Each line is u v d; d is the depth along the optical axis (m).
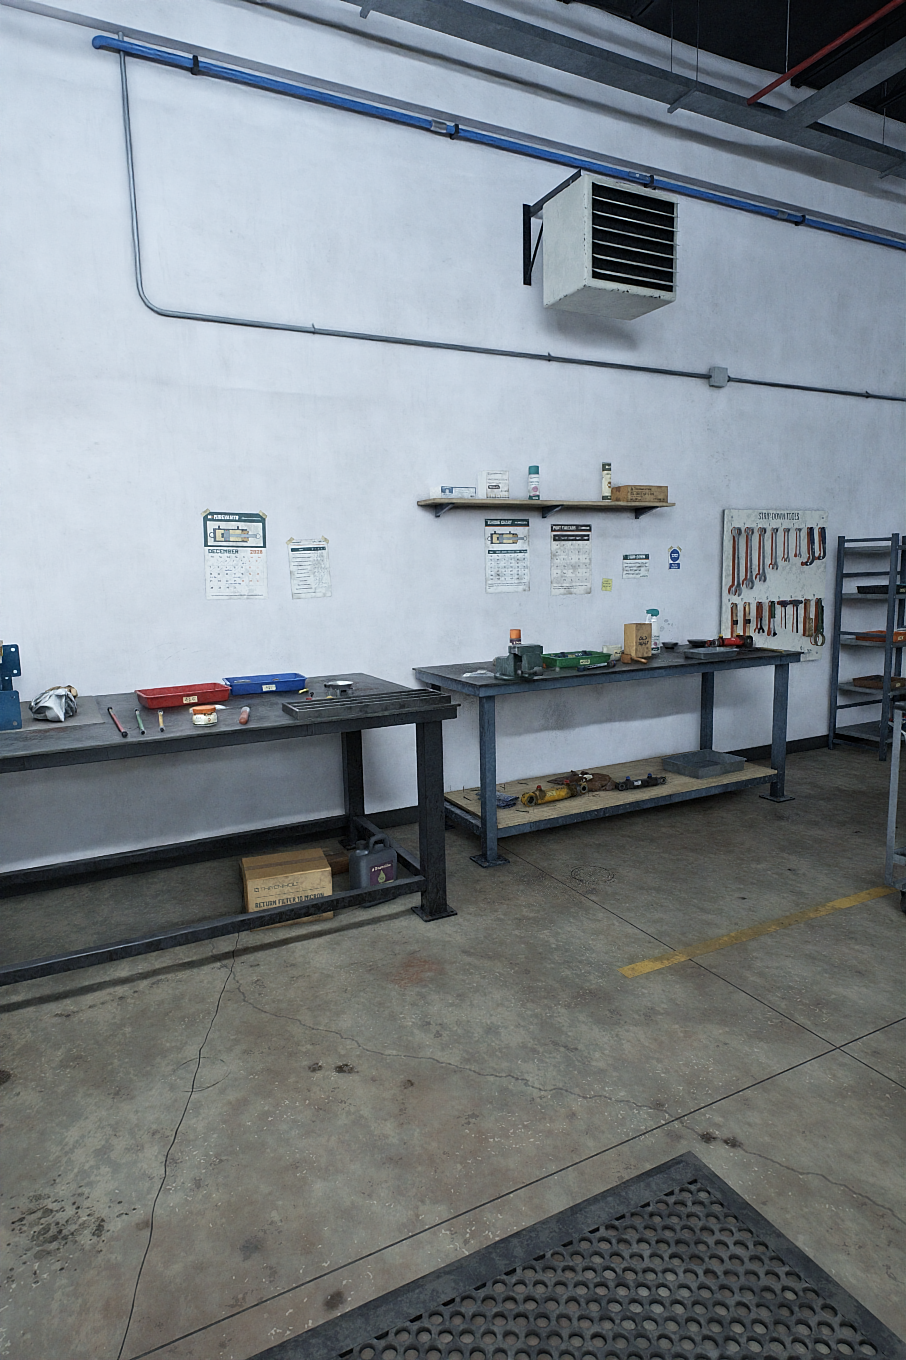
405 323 4.113
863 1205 1.771
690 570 5.209
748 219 5.082
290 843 4.157
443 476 4.315
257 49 3.565
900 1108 2.079
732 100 4.291
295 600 4.020
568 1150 1.958
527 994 2.671
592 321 4.634
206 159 3.590
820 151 4.829
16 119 3.248
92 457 3.522
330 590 4.095
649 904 3.349
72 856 3.680
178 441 3.677
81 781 3.659
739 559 5.352
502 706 4.664
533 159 4.337
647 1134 2.006
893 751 3.101
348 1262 1.656
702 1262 1.637
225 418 3.760
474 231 4.228
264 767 4.049
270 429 3.862
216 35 3.482
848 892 3.423
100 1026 2.540
